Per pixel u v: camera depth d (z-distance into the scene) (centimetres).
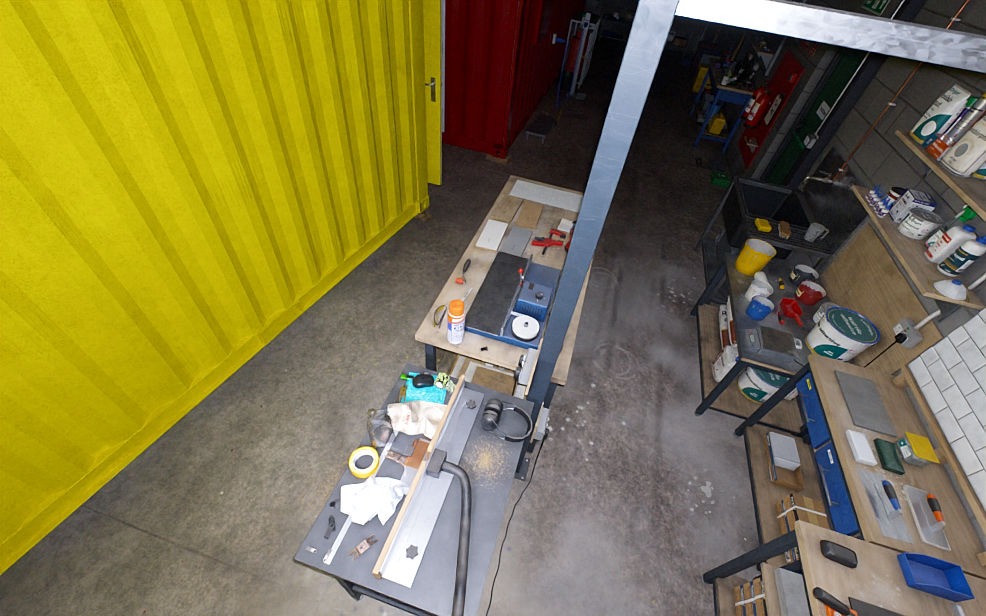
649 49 89.7
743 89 581.0
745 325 268.0
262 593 199.8
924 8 287.2
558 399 295.3
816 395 218.3
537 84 619.1
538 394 190.5
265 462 242.7
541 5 478.3
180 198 198.5
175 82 181.1
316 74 247.5
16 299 157.2
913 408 209.1
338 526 143.6
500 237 269.4
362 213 340.0
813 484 253.8
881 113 300.6
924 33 77.3
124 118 168.4
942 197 228.6
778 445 261.4
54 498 195.7
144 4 161.3
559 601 210.7
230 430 253.7
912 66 282.5
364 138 304.4
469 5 427.5
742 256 303.5
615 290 385.6
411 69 325.9
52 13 140.0
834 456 194.2
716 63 647.6
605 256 421.0
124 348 200.5
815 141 357.7
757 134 527.5
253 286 263.0
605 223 464.5
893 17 297.1
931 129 222.1
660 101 784.9
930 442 195.7
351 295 344.1
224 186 218.9
